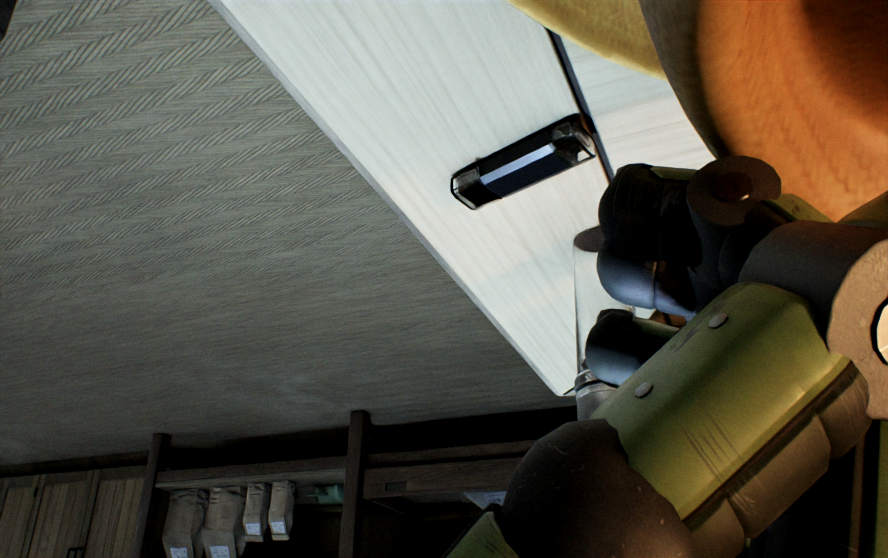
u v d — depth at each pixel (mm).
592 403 329
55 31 1435
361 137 306
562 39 256
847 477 81
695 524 69
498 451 3191
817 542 78
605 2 228
